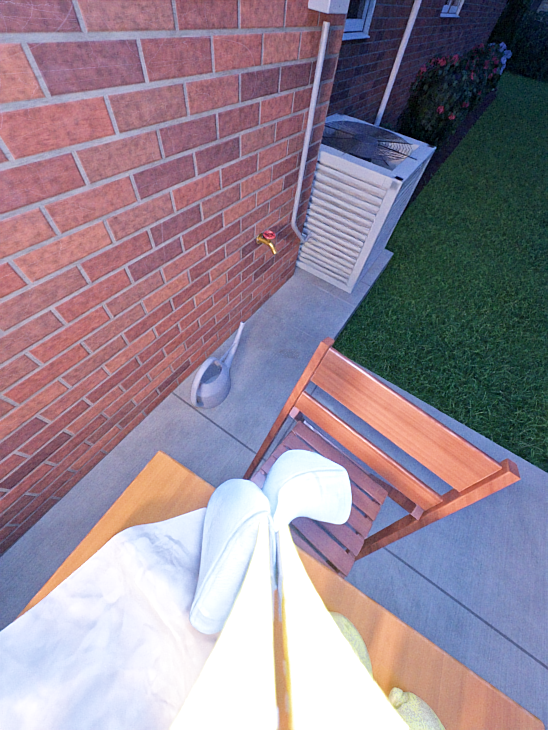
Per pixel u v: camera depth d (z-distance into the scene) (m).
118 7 0.463
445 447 0.512
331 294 1.887
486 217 3.148
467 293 2.271
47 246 0.558
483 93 5.063
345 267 1.792
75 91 0.472
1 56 0.389
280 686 0.348
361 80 2.595
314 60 0.946
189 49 0.590
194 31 0.580
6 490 0.799
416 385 1.670
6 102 0.414
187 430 1.238
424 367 1.732
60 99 0.461
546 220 3.301
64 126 0.483
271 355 1.531
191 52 0.596
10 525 0.888
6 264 0.517
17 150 0.450
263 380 1.434
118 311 0.797
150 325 0.946
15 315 0.575
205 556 0.187
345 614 0.394
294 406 0.694
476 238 2.846
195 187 0.797
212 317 1.284
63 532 0.981
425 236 2.717
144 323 0.916
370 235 1.549
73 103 0.478
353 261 1.725
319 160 1.429
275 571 0.096
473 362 1.855
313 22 0.851
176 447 1.191
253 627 0.062
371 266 2.127
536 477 1.321
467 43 5.449
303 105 1.025
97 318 0.749
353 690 0.050
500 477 0.466
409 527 0.618
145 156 0.629
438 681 0.369
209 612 0.146
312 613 0.065
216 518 0.198
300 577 0.076
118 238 0.678
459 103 3.210
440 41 3.968
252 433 1.267
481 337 2.000
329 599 0.402
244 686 0.051
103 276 0.698
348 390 0.585
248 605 0.067
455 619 0.982
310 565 0.421
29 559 0.930
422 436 0.530
